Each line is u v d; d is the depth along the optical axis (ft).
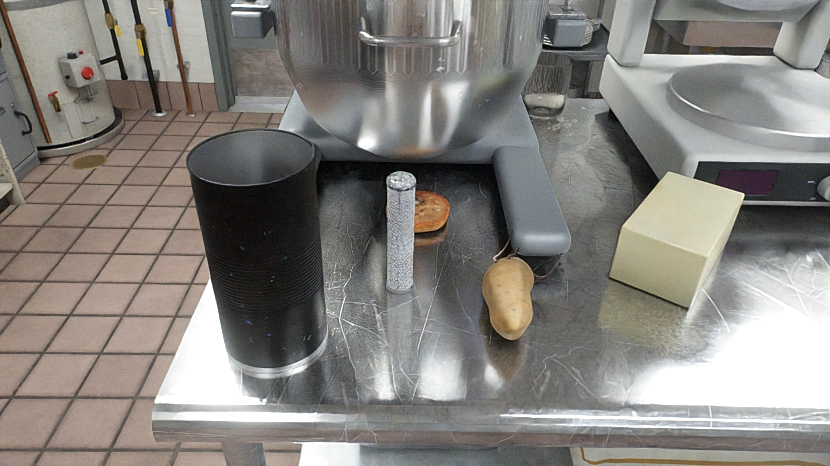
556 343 1.994
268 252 1.615
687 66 3.372
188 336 1.977
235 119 10.291
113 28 8.929
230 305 1.732
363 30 1.789
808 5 3.149
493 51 2.009
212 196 1.527
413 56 1.937
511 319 1.892
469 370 1.886
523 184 2.526
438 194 2.763
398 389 1.816
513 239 2.272
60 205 7.944
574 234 2.524
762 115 2.642
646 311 2.137
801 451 1.809
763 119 2.606
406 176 1.960
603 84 3.566
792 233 2.573
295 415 1.752
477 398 1.796
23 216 7.704
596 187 2.853
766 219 2.659
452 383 1.841
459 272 2.292
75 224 7.587
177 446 5.000
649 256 2.147
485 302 2.153
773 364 1.946
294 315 1.768
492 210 2.662
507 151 2.774
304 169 1.567
